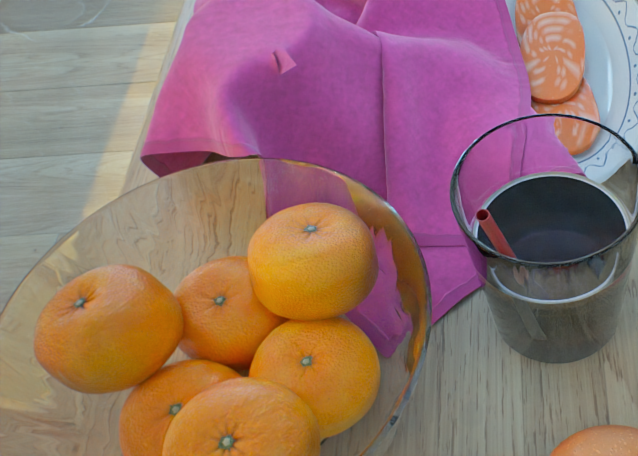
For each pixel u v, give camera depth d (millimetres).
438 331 443
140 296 362
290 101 443
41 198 1473
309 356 374
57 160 1527
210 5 456
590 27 575
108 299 356
